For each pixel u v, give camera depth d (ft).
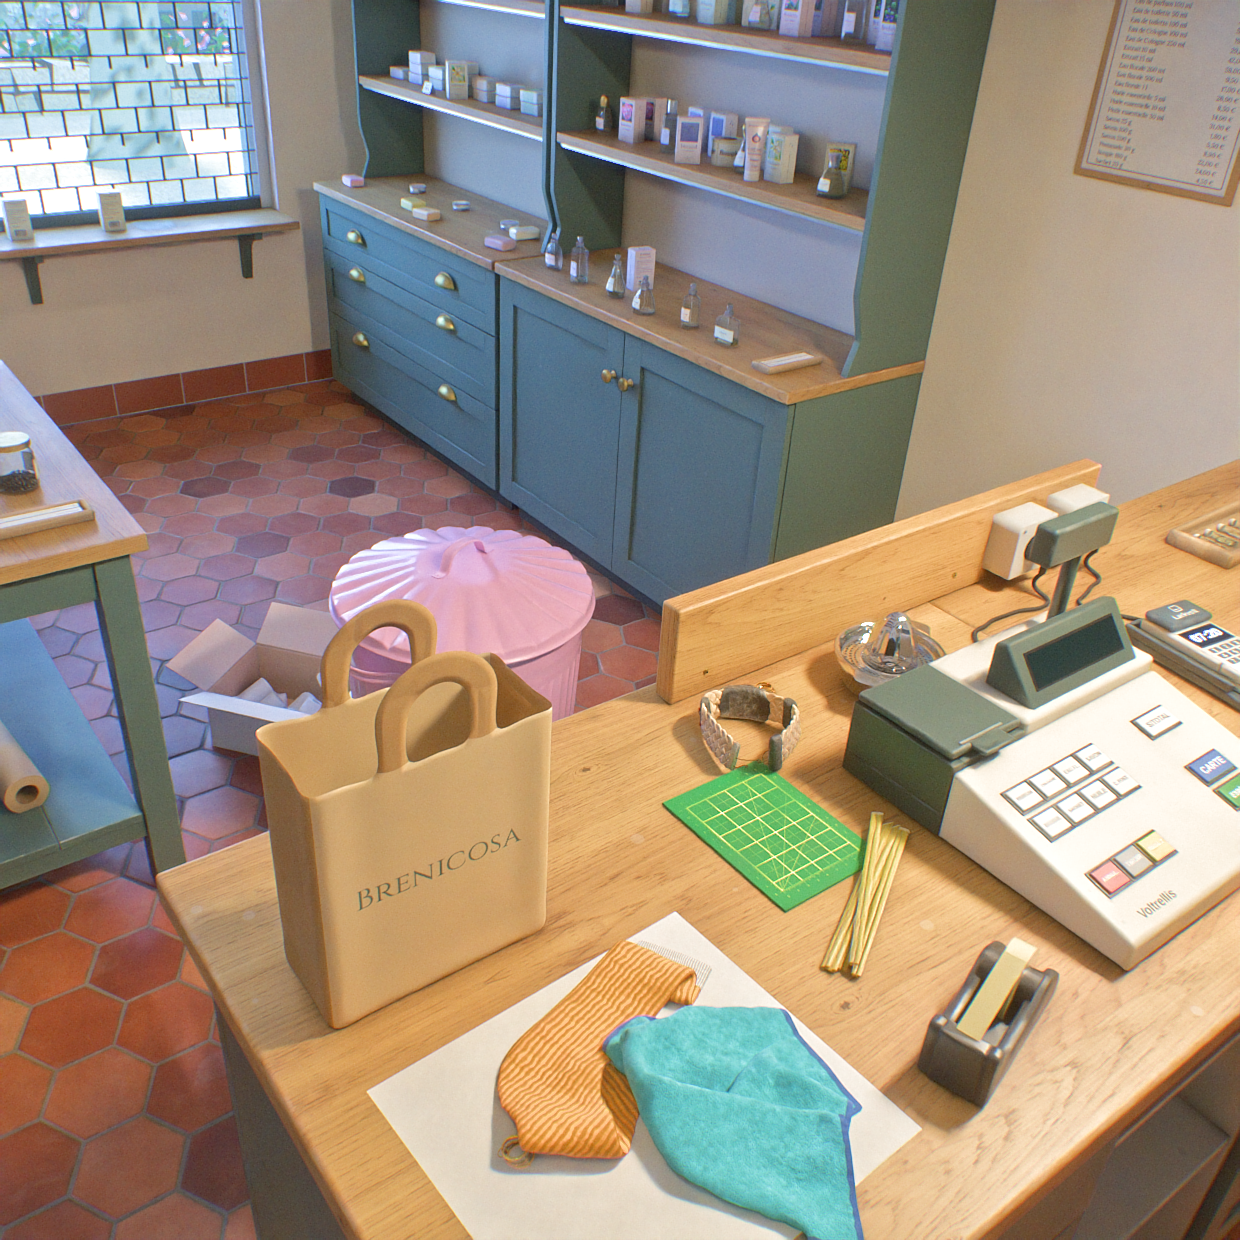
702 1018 3.079
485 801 2.985
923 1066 3.006
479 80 11.979
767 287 10.170
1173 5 6.892
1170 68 7.004
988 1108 2.944
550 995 3.183
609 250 11.548
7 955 7.075
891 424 9.198
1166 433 7.683
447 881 3.034
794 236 9.753
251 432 14.080
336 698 2.934
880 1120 2.899
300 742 2.935
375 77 13.297
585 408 10.549
